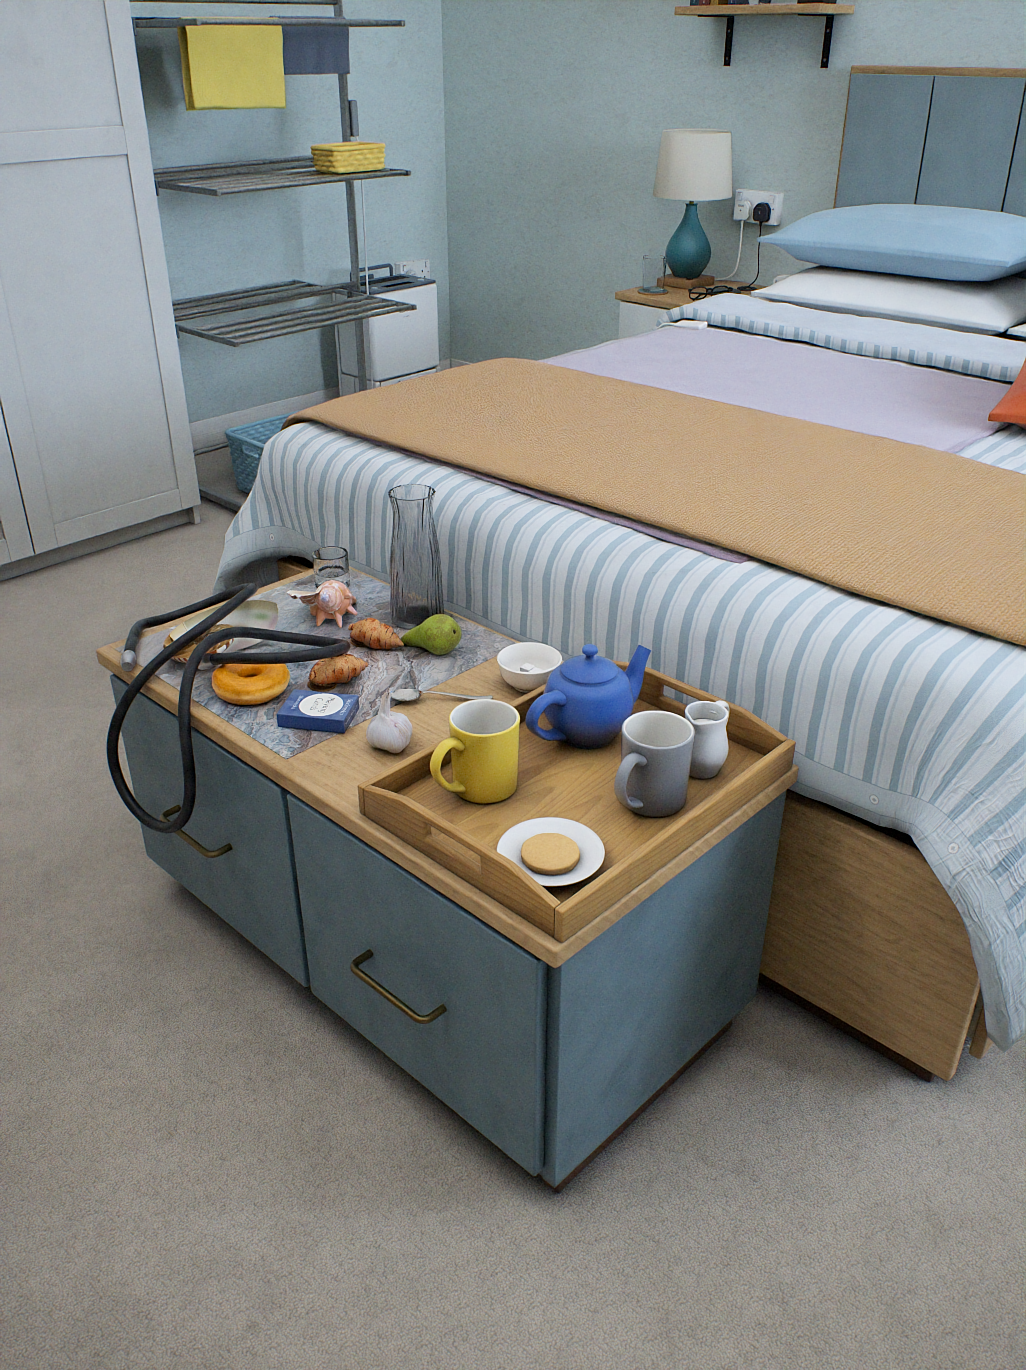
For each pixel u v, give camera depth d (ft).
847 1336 3.971
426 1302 4.087
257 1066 5.033
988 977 4.040
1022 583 4.540
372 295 12.351
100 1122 4.771
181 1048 5.123
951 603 4.410
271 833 4.735
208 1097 4.885
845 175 10.079
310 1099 4.876
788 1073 4.992
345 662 4.988
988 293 8.529
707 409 6.583
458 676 5.110
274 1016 5.291
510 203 13.212
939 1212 4.393
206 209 11.664
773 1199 4.448
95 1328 4.001
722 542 4.928
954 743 4.064
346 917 4.531
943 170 9.472
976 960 4.091
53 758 7.190
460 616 5.637
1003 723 3.964
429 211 13.772
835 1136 4.703
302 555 6.787
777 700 4.562
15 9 7.978
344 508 6.185
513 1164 4.592
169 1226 4.350
